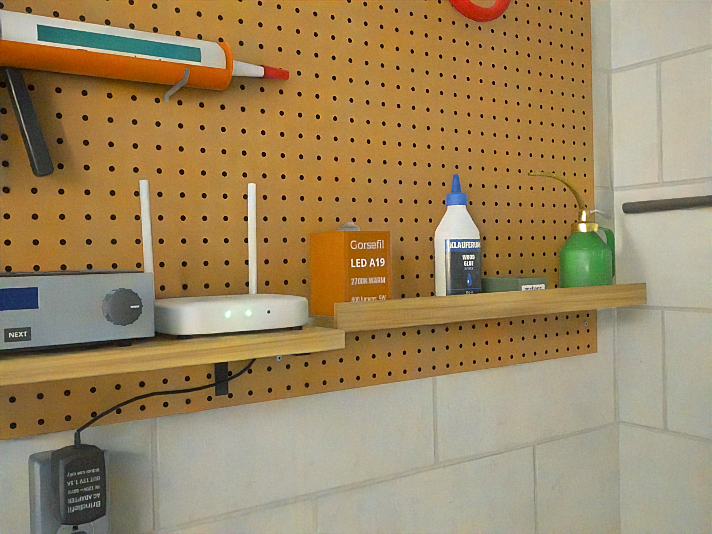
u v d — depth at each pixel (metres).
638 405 1.246
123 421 0.774
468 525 1.079
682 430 1.181
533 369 1.158
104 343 0.580
